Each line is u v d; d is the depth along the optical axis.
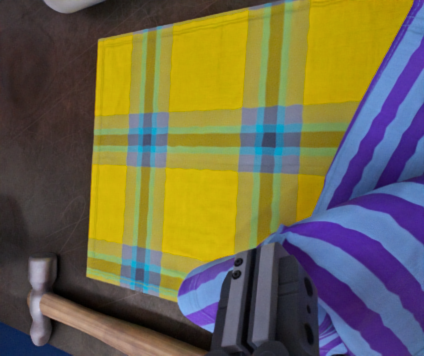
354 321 0.166
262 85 0.336
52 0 0.430
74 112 0.475
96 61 0.456
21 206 0.530
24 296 0.520
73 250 0.469
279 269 0.136
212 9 0.369
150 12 0.412
